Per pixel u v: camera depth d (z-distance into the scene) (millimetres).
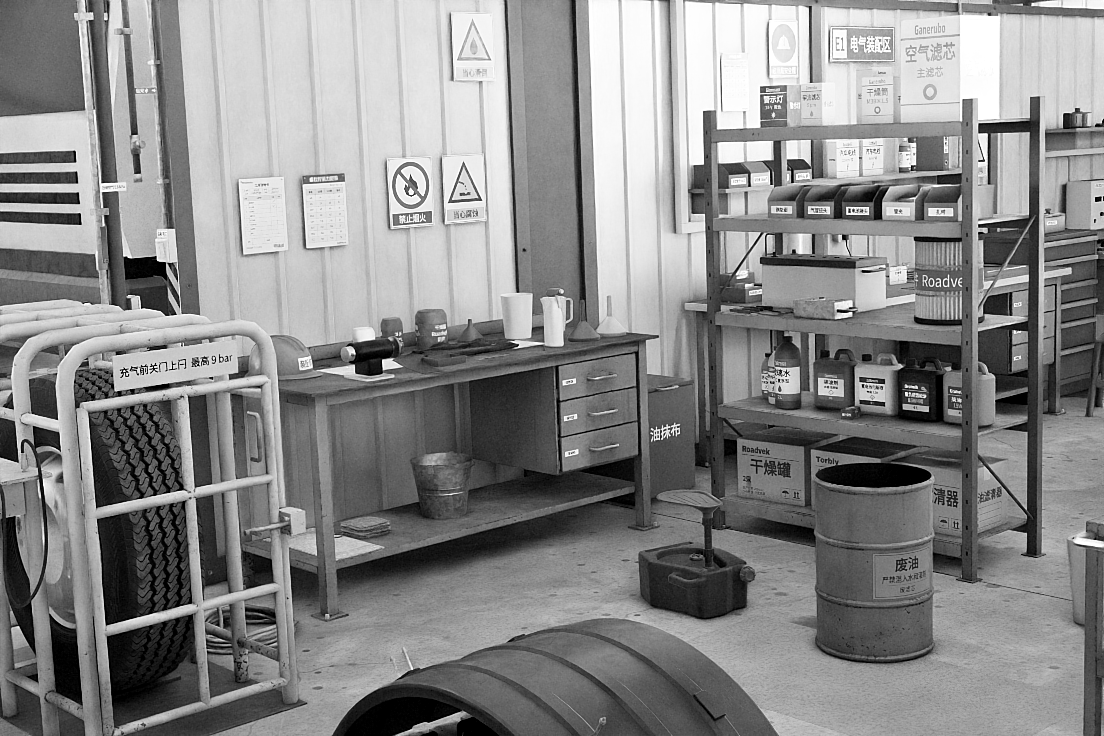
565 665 3789
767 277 6834
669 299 8039
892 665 5098
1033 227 6095
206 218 6205
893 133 5965
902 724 4602
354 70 6618
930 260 6039
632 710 3649
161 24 5983
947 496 6092
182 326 4603
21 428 4580
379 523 6246
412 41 6809
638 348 6814
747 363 8495
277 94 6376
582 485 6979
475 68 7034
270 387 4748
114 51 8751
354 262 6701
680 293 8091
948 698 4792
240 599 4737
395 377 5939
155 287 8987
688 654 3914
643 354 6837
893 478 5386
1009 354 8829
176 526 4748
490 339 6912
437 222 6985
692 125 8046
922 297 6100
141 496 4704
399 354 6012
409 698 4163
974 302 5818
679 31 7839
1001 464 6188
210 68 6161
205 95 6156
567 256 7534
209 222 6215
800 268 6695
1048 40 10264
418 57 6838
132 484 4687
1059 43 10334
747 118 8305
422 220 6904
